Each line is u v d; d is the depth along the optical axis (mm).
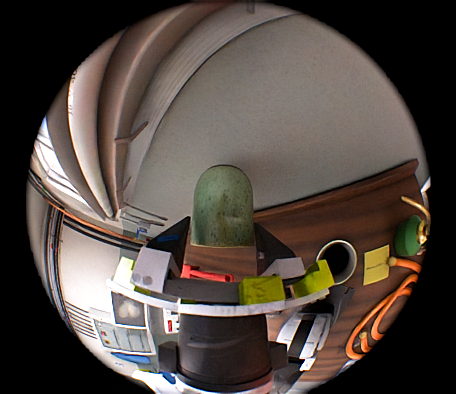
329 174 190
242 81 81
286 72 64
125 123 85
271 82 78
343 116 83
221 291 62
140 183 260
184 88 86
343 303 131
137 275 54
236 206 133
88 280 730
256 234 130
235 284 75
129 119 90
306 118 106
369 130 77
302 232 287
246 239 127
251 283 56
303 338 77
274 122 122
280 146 155
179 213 455
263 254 102
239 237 123
